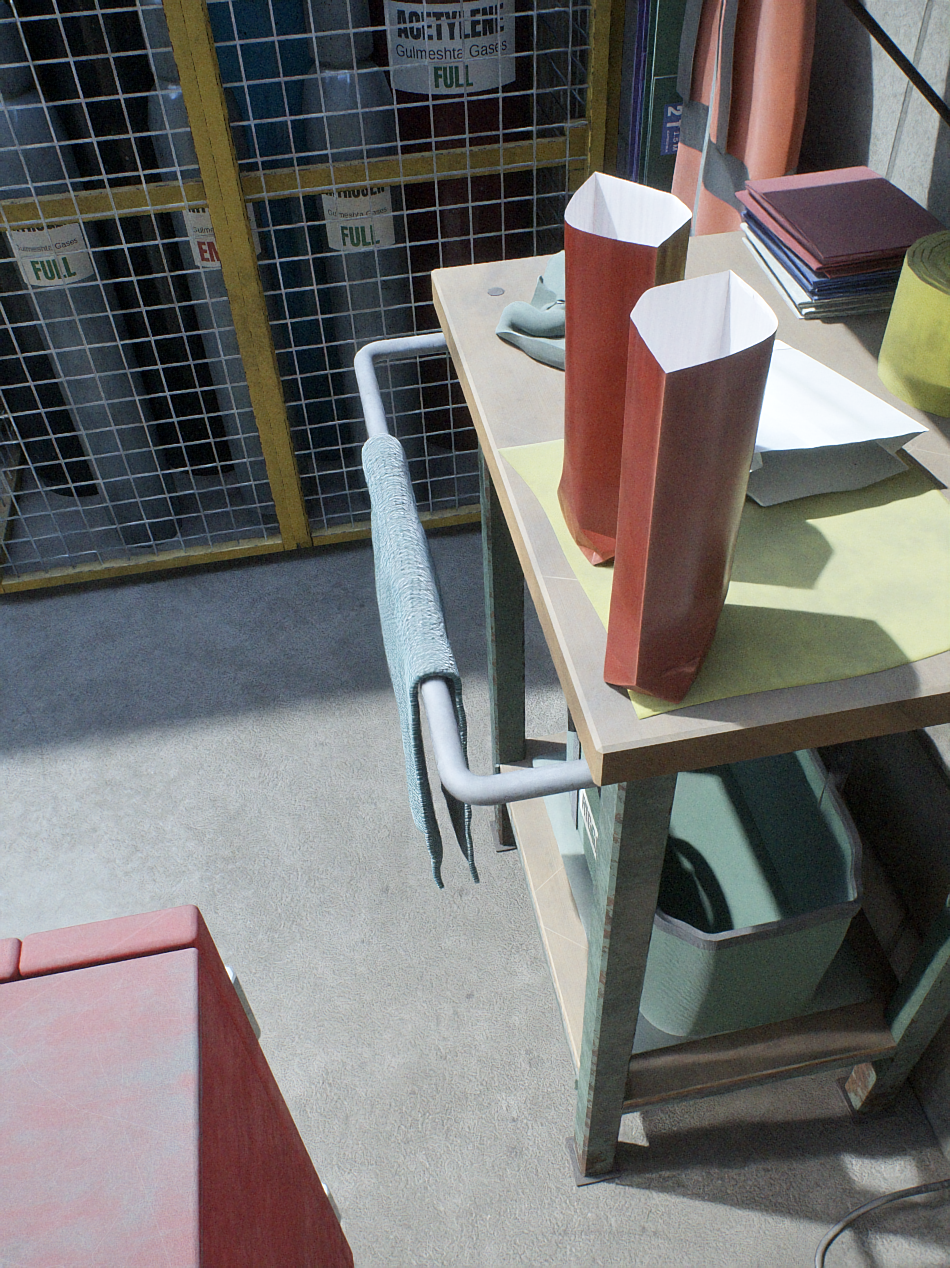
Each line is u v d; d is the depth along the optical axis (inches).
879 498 27.90
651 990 41.57
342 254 62.80
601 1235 46.15
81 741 67.10
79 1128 11.18
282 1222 15.37
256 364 66.38
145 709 68.81
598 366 22.74
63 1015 12.07
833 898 41.79
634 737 22.60
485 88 67.32
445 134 68.92
